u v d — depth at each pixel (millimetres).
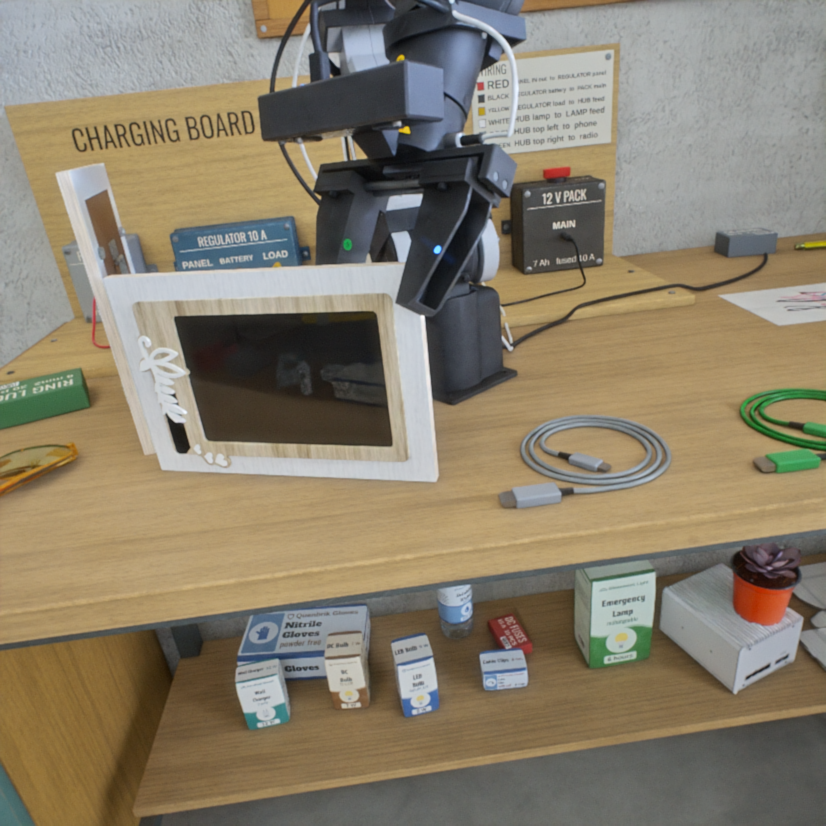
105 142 855
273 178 894
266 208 910
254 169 887
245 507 444
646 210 1003
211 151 872
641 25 893
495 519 403
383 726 1019
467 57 388
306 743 1005
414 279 369
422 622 1219
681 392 544
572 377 595
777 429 471
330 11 585
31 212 920
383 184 408
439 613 1169
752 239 931
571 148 915
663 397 538
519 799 1094
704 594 1082
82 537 430
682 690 1026
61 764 873
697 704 1000
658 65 917
